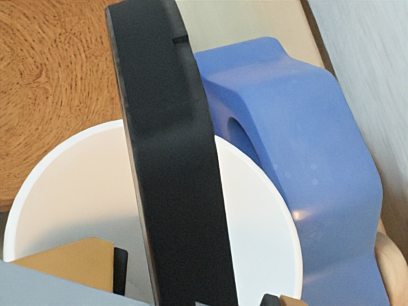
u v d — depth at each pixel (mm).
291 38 460
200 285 96
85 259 119
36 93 407
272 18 461
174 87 95
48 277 69
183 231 94
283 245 308
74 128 394
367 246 389
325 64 490
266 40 415
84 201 338
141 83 96
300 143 371
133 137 92
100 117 390
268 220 313
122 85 96
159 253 94
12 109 404
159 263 95
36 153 392
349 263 388
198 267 95
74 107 400
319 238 373
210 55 405
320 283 384
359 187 372
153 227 93
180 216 93
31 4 410
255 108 371
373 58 451
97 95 397
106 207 348
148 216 93
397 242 462
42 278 68
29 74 410
